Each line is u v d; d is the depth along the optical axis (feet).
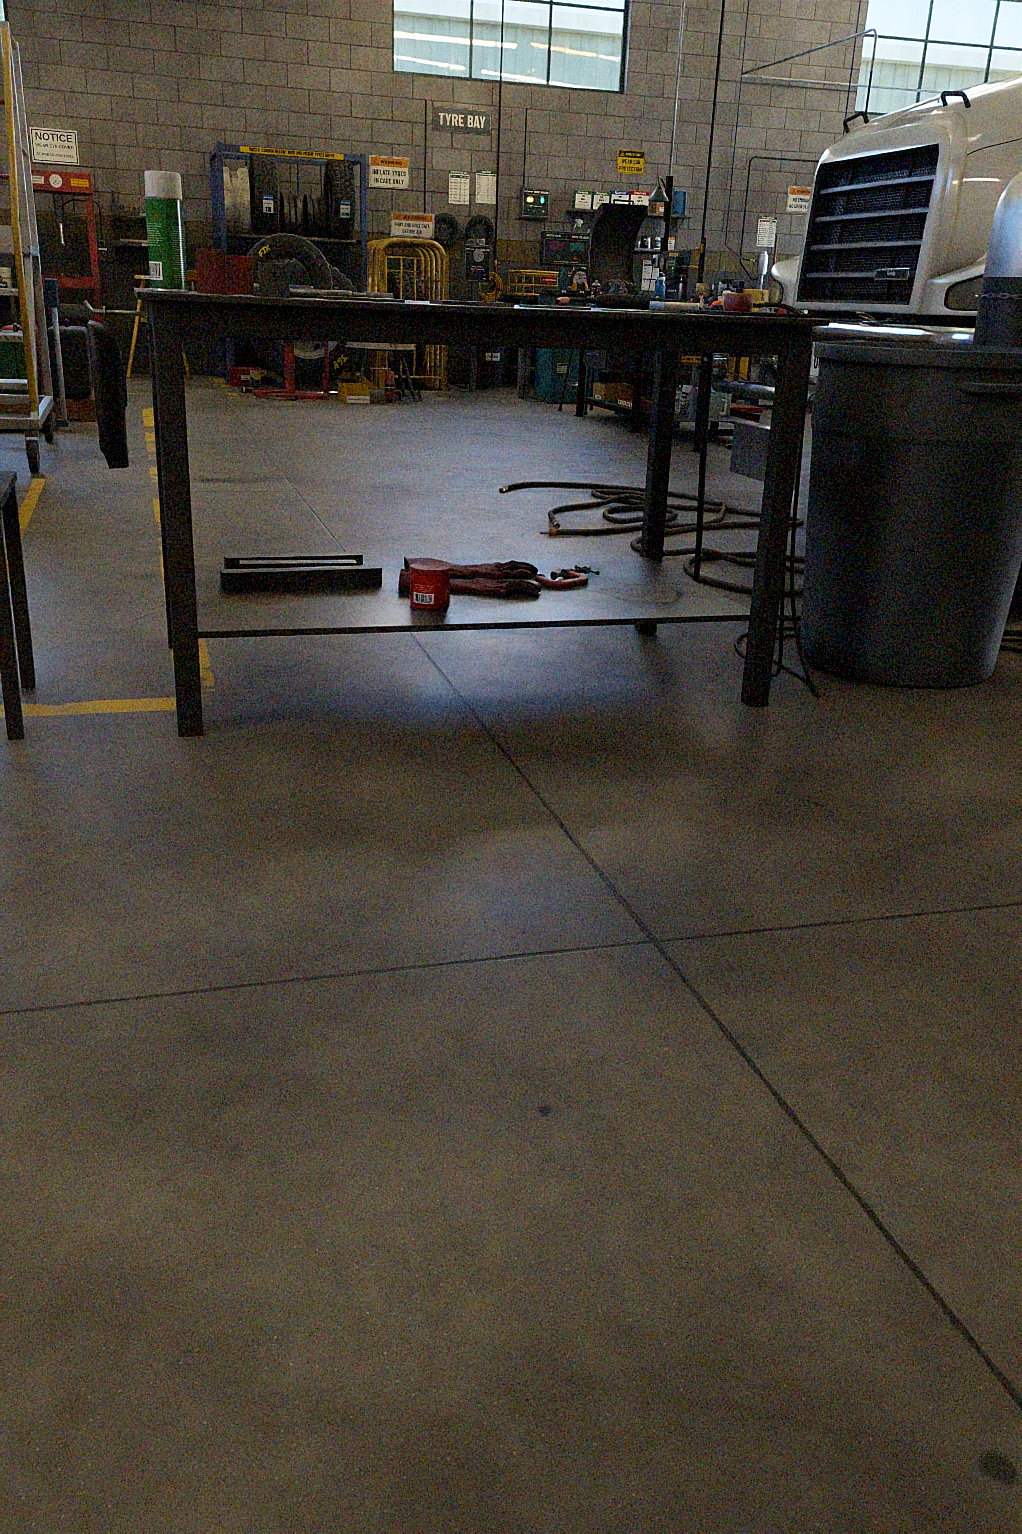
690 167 43.588
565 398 36.823
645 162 43.121
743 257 45.175
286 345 34.607
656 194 30.773
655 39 41.872
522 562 10.627
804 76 43.612
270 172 37.362
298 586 9.814
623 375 33.907
